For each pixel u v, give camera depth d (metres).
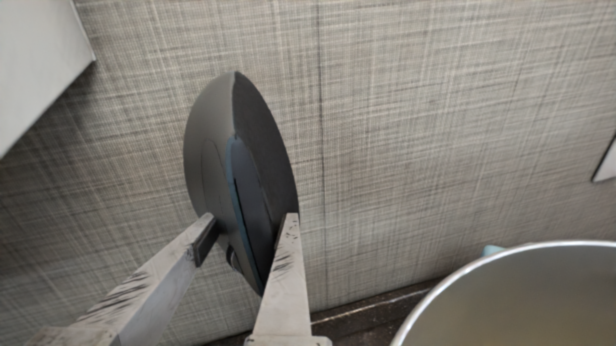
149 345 0.102
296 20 0.219
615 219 0.497
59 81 0.147
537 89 0.309
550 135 0.350
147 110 0.225
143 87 0.216
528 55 0.285
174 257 0.125
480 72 0.281
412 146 0.307
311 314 0.410
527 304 0.203
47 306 0.296
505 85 0.296
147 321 0.101
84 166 0.235
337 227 0.338
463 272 0.168
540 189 0.400
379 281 0.416
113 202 0.257
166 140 0.241
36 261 0.267
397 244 0.384
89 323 0.091
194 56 0.214
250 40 0.218
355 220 0.342
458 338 0.202
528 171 0.374
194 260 0.138
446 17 0.246
